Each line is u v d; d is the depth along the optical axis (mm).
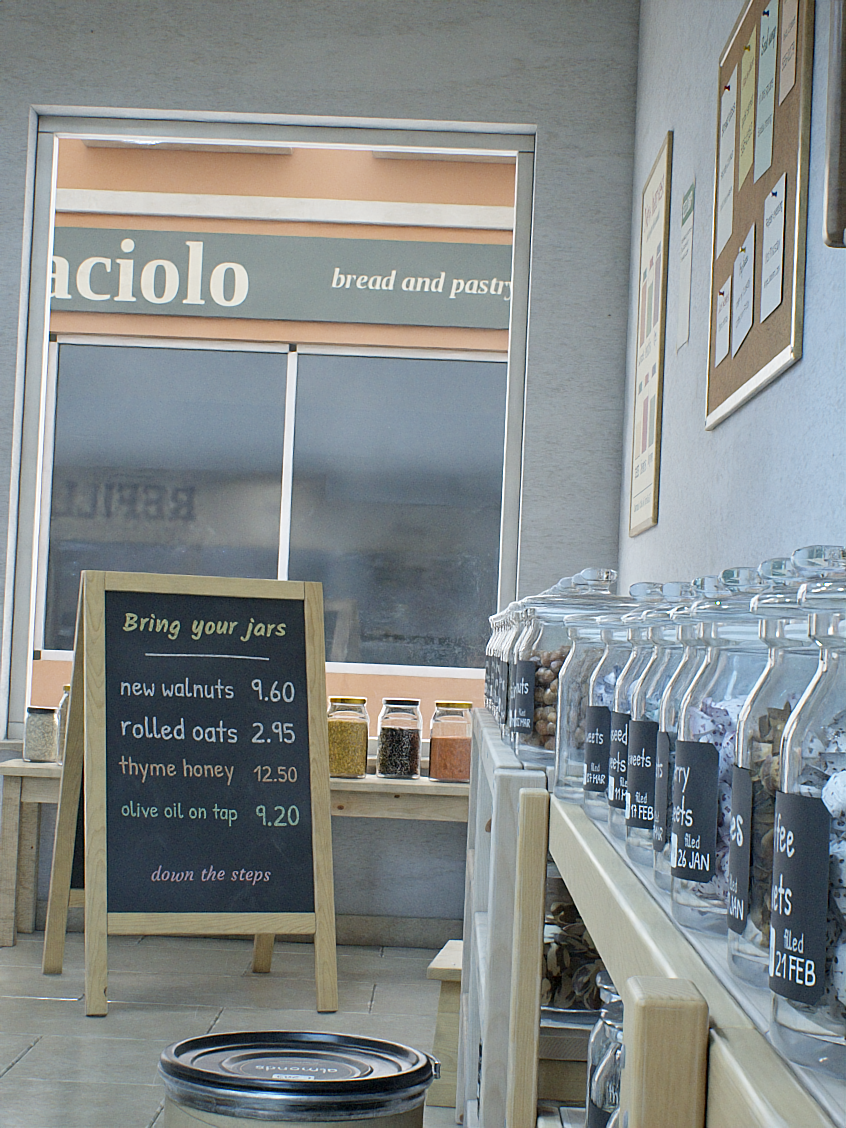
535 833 1766
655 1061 688
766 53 3029
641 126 5330
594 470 5503
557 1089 1848
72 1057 3877
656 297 4607
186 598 4611
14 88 5556
